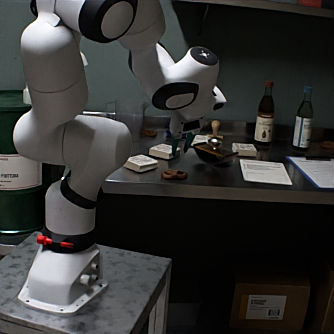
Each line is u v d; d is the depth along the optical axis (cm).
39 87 91.6
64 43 87.1
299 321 198.4
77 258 112.2
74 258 111.9
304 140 194.1
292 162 181.9
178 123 136.0
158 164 169.1
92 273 116.8
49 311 107.1
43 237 111.4
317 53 204.3
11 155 165.7
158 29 101.3
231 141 202.4
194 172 164.5
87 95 99.6
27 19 194.0
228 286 208.7
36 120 100.7
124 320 108.0
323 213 227.3
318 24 200.5
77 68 92.2
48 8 87.4
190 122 137.7
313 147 204.6
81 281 112.0
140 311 111.7
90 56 200.3
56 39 86.1
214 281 235.2
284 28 200.5
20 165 168.0
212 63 120.5
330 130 211.6
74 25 85.6
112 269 127.9
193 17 197.6
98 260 118.4
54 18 86.8
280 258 213.9
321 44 203.2
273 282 195.0
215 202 222.7
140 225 224.3
